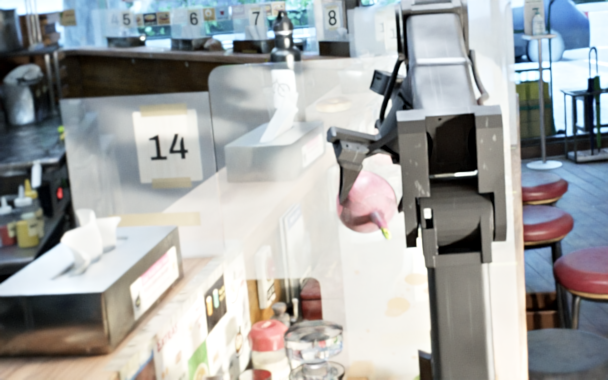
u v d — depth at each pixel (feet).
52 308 3.216
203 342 3.897
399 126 2.490
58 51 16.063
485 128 2.490
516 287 5.575
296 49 7.326
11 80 13.956
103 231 3.706
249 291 4.638
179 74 16.506
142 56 17.297
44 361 3.211
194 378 3.775
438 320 2.579
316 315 5.060
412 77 2.756
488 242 2.547
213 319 4.033
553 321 11.560
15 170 10.678
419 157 2.503
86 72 19.232
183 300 3.734
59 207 10.979
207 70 15.806
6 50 14.539
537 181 12.289
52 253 3.687
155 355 3.394
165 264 3.801
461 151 2.580
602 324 12.714
